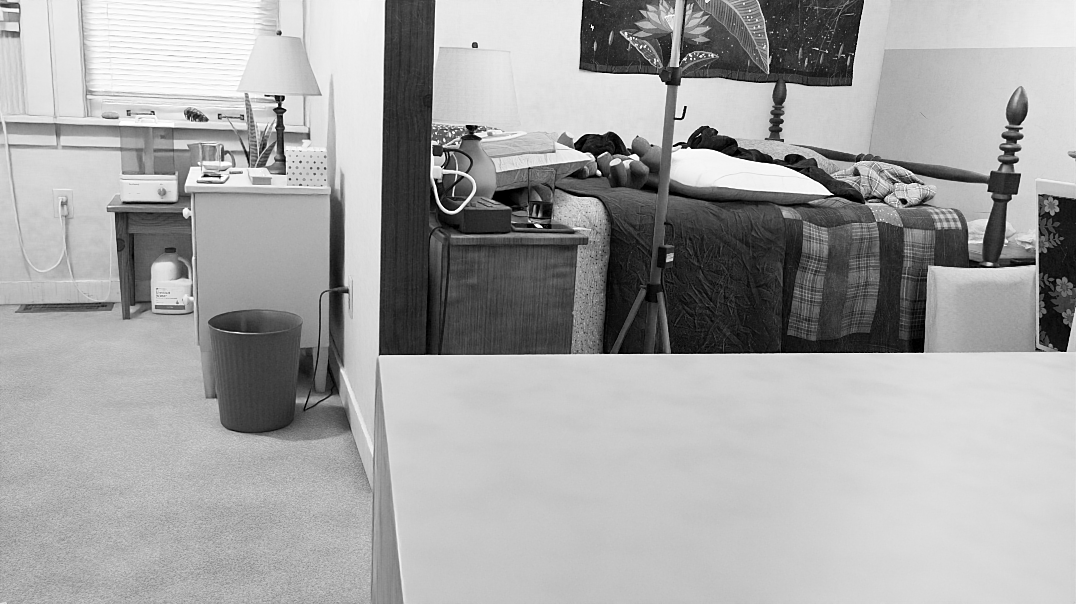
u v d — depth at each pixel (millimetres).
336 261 2934
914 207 3191
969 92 4018
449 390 302
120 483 2146
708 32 4227
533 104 4060
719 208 2816
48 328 3301
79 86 3466
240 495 2121
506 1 3912
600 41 4083
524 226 2215
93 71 3503
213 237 2598
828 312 2985
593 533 214
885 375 347
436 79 2269
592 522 219
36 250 3573
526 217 2434
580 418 285
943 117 4165
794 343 2966
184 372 2925
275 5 3642
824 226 2928
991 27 3915
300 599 1724
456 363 330
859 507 236
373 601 372
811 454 268
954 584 201
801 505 235
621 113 4201
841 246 2954
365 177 2265
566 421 282
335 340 3014
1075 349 897
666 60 4200
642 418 288
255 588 1751
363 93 2266
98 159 3564
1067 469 268
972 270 3017
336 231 2915
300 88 2790
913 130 4348
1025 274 3066
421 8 1931
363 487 2198
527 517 220
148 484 2149
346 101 2595
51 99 3447
